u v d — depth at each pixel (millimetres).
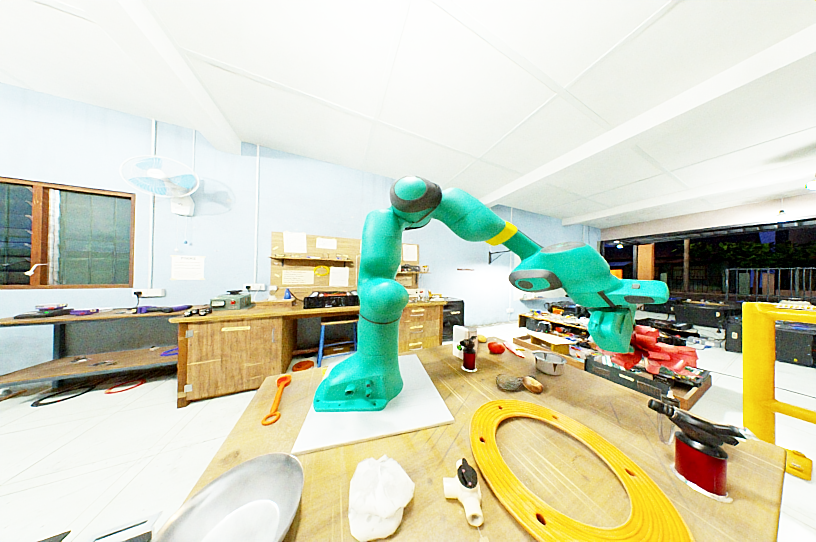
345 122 1616
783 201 3015
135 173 1567
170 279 1656
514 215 3594
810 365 1818
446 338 2420
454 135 1751
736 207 3368
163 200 1636
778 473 274
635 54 1099
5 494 721
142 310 1348
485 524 214
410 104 1438
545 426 355
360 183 2355
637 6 904
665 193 2906
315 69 1199
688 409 1214
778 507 234
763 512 228
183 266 1690
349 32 1014
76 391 1343
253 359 1337
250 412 382
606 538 194
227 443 312
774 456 301
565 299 4369
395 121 1599
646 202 3116
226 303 1403
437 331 2003
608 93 1334
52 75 1255
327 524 213
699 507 233
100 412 1146
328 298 1572
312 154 2055
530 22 965
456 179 2555
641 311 4757
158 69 1076
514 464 283
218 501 221
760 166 2180
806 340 1836
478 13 934
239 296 1476
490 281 3331
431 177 2510
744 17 938
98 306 1489
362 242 443
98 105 1478
